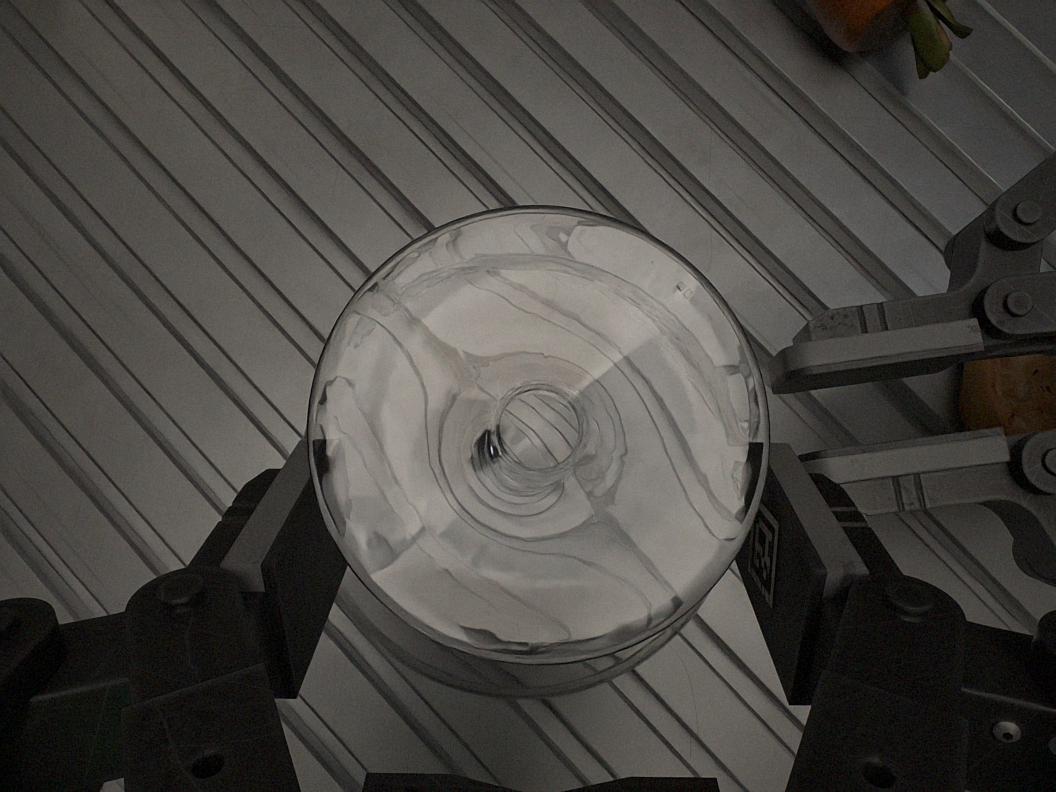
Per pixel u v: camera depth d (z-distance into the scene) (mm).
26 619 83
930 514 301
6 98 311
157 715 64
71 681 81
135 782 58
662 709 296
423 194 312
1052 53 337
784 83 331
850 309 156
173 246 304
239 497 115
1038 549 150
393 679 293
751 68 342
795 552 99
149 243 304
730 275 313
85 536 285
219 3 322
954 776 59
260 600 93
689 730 284
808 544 97
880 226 320
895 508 148
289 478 112
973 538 300
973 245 159
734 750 283
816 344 151
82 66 315
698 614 290
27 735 80
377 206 311
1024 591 298
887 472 146
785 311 312
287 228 307
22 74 313
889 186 327
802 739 62
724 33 338
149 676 75
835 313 156
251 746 61
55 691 80
